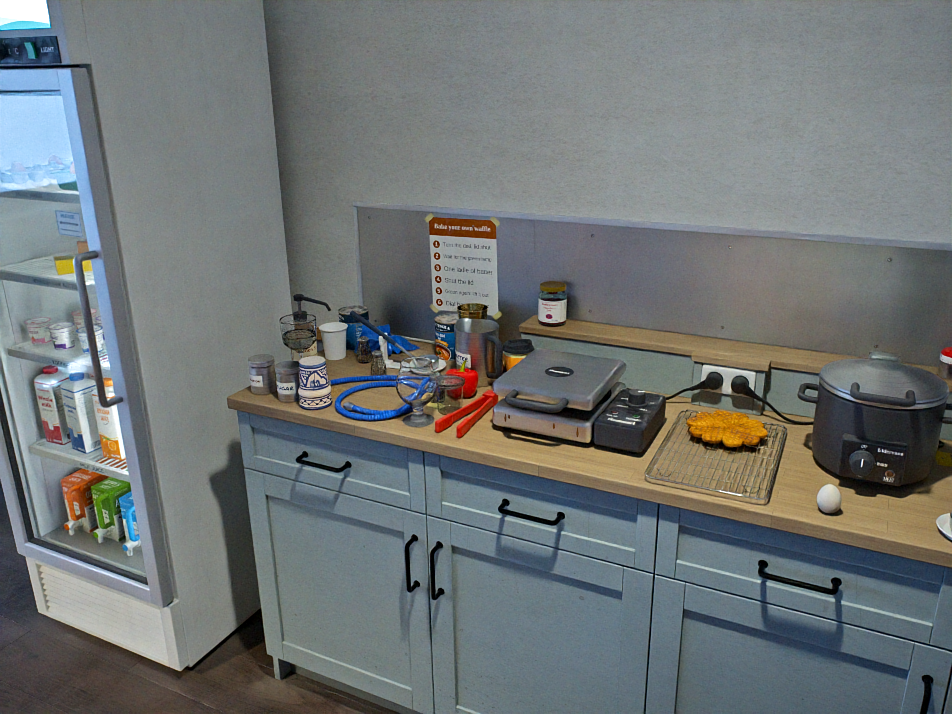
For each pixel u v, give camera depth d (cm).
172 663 231.7
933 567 138.0
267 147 233.8
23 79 183.1
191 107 206.7
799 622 152.3
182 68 202.4
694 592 160.5
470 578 187.0
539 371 182.4
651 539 161.2
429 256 230.7
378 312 245.0
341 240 243.5
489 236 220.0
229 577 244.6
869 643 147.3
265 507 210.4
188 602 230.2
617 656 174.8
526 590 180.6
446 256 228.0
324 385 193.7
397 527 191.5
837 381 154.9
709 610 160.3
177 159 204.9
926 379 153.1
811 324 189.1
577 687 182.5
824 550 145.8
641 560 163.8
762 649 158.4
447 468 179.2
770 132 180.9
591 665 178.8
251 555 252.4
